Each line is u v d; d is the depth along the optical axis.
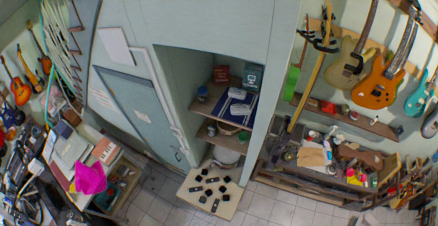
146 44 0.585
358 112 1.269
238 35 0.413
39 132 1.882
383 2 0.561
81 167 1.266
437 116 0.455
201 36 0.464
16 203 1.135
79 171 1.257
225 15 0.384
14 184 1.147
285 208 1.879
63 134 1.440
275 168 1.793
